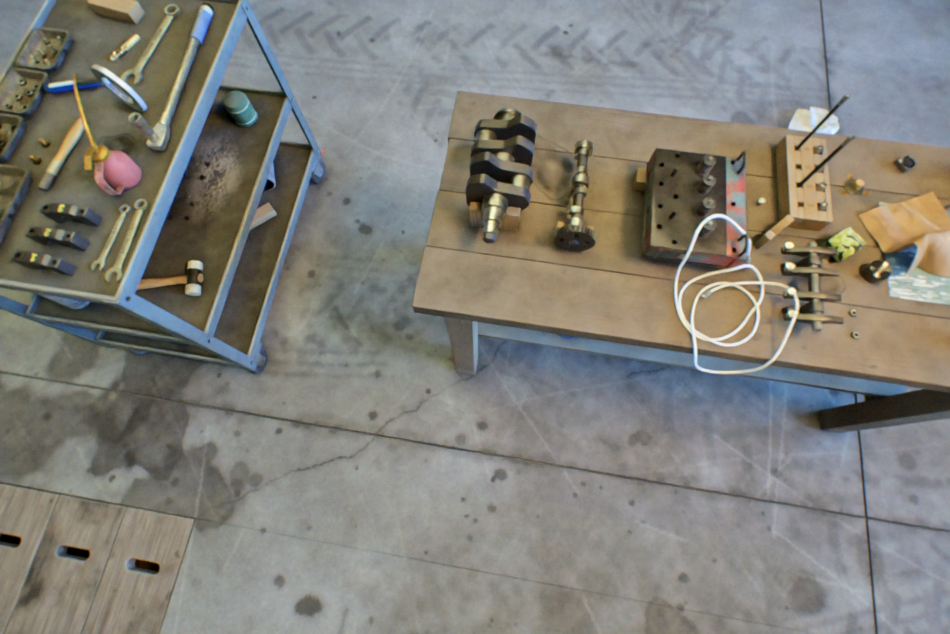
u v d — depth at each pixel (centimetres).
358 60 235.3
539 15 242.2
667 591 160.4
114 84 128.8
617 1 244.1
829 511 168.2
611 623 157.8
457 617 159.2
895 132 215.9
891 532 164.7
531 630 157.6
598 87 227.2
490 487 171.8
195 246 152.1
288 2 248.5
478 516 168.9
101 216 116.0
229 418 181.5
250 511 170.9
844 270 109.8
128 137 123.2
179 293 147.1
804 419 177.1
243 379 186.1
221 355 151.4
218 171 160.9
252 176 160.0
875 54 230.1
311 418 180.8
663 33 236.8
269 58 152.4
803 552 163.3
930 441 173.8
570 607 159.5
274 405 182.7
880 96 222.3
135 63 130.9
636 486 171.0
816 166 112.9
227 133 165.7
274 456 176.7
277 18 245.1
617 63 231.5
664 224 104.3
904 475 170.3
